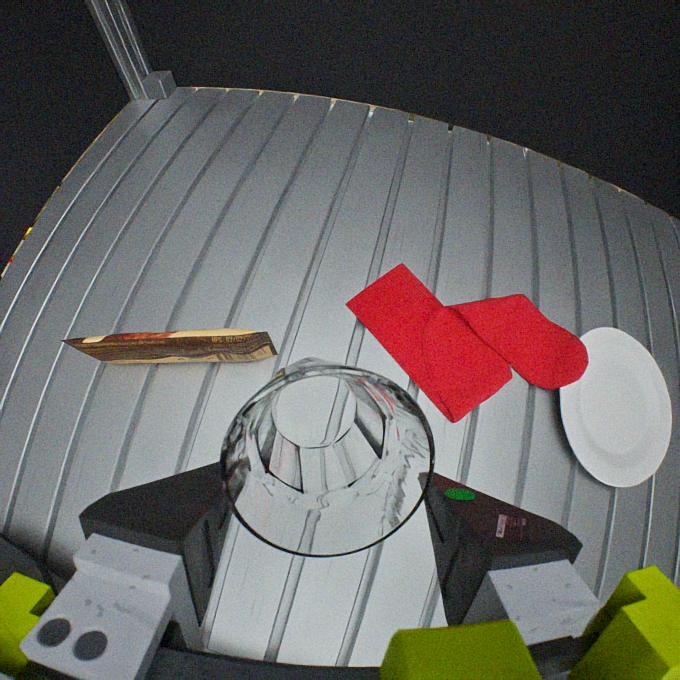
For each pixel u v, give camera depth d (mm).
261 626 218
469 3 260
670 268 359
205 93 438
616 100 293
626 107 295
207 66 406
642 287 347
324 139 397
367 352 301
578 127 351
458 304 304
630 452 265
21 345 290
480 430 280
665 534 240
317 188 365
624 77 264
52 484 245
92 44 318
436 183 376
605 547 244
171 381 286
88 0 270
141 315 306
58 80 298
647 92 265
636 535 242
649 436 268
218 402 281
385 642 216
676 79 235
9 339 291
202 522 70
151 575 51
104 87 375
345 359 299
